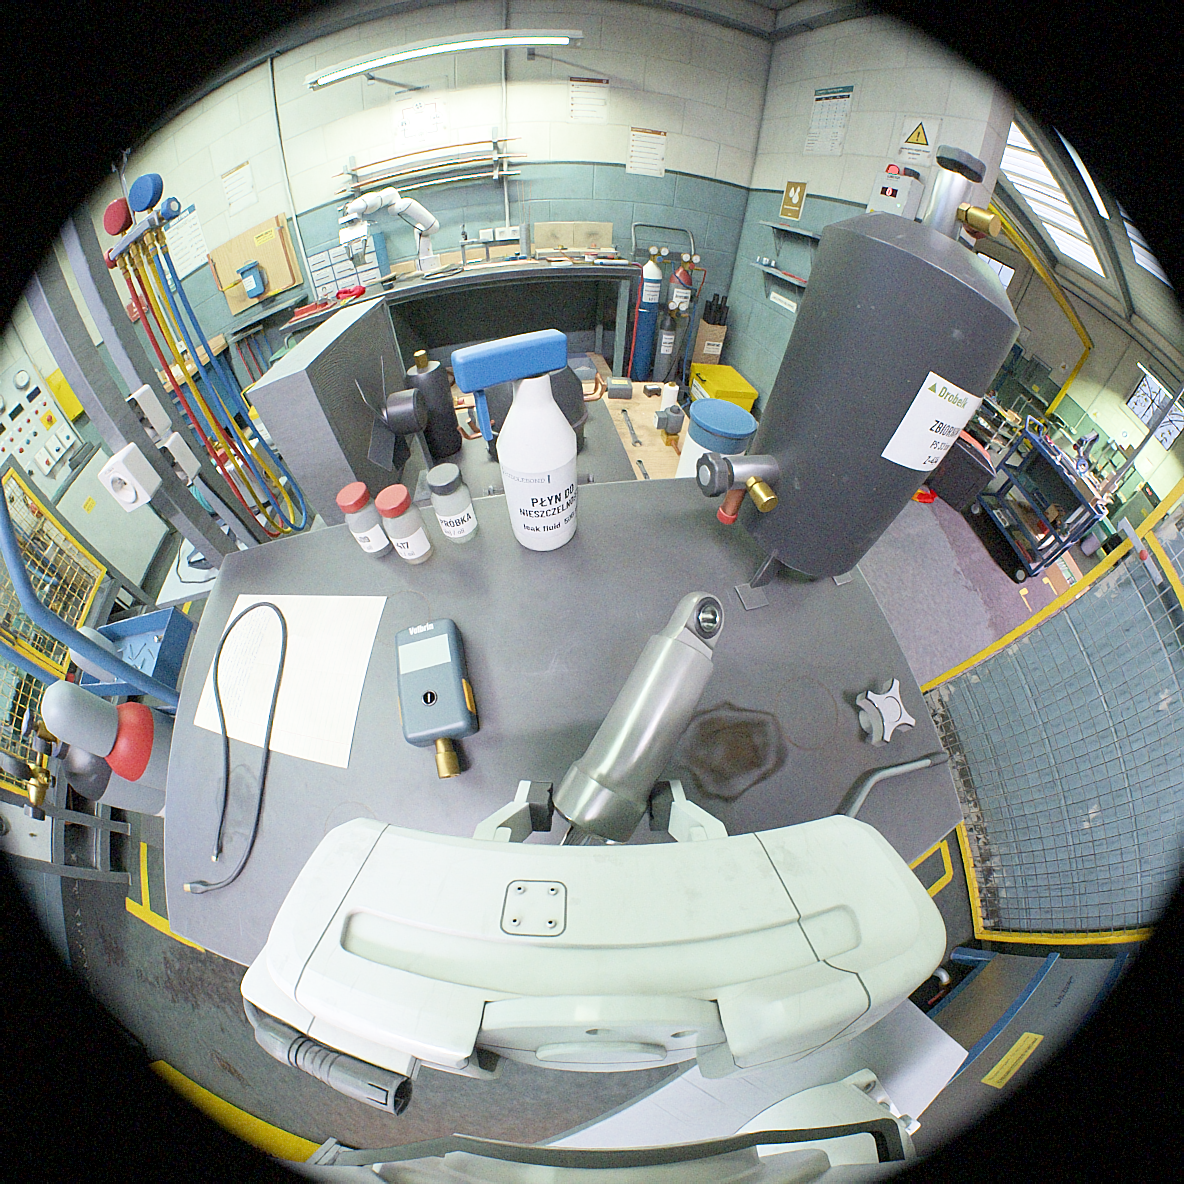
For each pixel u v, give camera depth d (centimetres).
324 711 27.6
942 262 8.8
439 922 6.8
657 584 37.0
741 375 211.2
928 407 15.2
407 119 67.3
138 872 46.0
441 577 36.3
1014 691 70.3
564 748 28.0
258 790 21.9
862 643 34.0
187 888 13.8
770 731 29.0
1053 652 55.9
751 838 10.0
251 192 61.7
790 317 148.5
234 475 60.4
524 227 129.0
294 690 28.2
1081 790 36.9
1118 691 31.0
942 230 9.1
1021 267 215.4
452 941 6.4
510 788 25.9
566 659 32.2
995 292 8.1
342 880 7.3
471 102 68.9
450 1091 37.8
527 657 32.1
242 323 117.9
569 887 8.5
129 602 103.5
